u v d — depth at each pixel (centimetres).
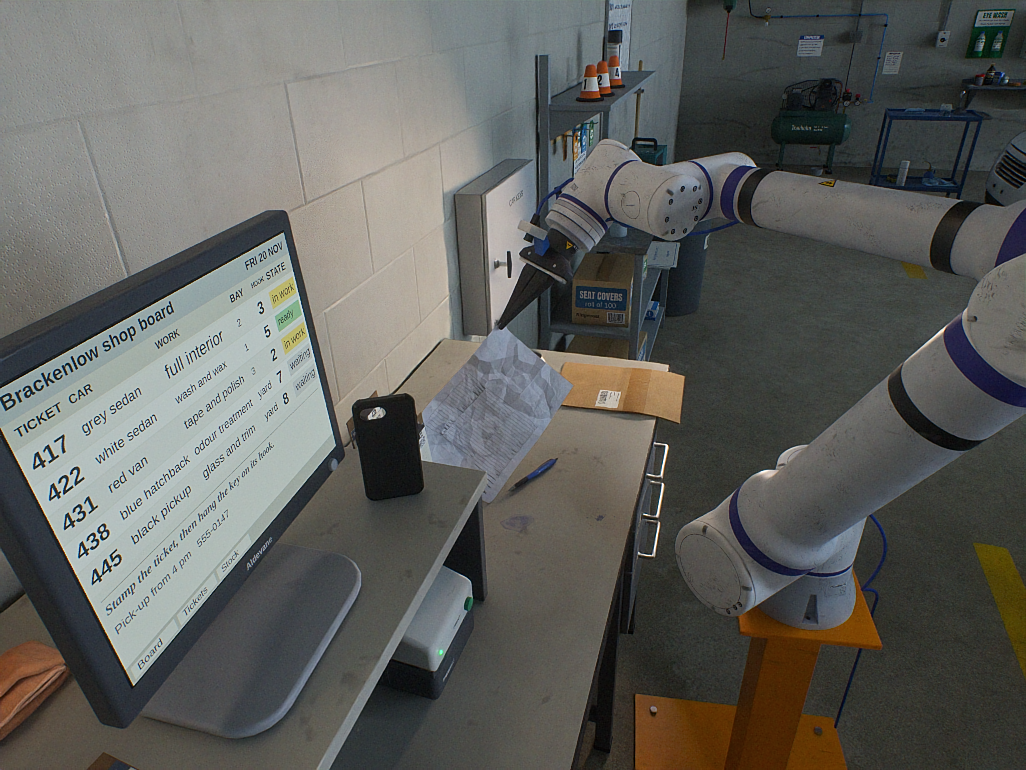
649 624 215.7
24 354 41.4
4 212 71.2
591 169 113.0
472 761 83.5
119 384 48.3
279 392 66.9
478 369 119.9
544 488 129.8
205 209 98.4
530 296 115.6
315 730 61.7
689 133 800.3
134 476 50.0
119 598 49.2
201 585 57.5
